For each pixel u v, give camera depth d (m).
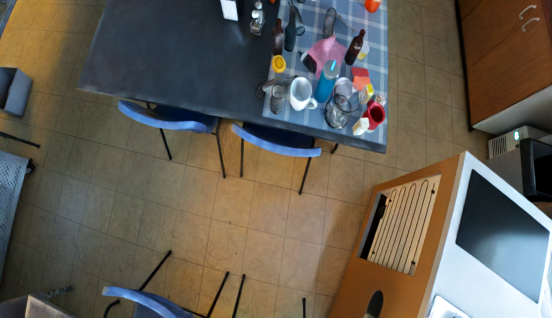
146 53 1.185
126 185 1.800
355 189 1.781
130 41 1.202
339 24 1.206
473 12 1.806
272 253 1.701
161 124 1.028
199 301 1.639
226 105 1.122
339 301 1.545
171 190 1.791
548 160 1.302
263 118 1.108
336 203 1.763
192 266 1.685
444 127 1.872
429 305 0.770
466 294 0.772
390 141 1.851
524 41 1.289
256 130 1.391
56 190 1.794
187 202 1.773
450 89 1.941
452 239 0.812
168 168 1.823
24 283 1.643
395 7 2.105
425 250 0.912
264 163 1.825
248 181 1.800
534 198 1.213
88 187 1.798
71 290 1.623
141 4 1.249
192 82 1.147
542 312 0.851
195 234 1.729
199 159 1.835
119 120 1.905
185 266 1.685
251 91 1.134
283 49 1.176
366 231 1.706
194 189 1.791
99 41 1.209
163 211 1.761
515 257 0.786
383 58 1.167
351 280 1.509
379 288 1.140
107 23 1.231
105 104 1.935
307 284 1.657
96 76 1.166
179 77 1.154
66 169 1.828
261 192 1.784
